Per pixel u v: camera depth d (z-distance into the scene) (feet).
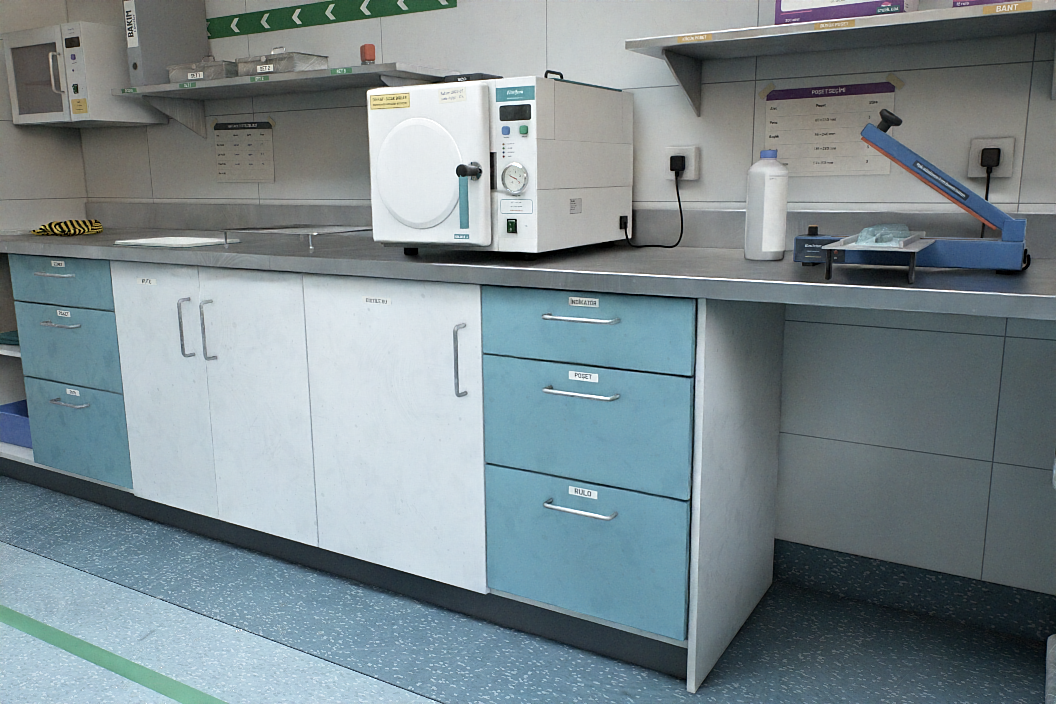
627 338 5.874
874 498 7.276
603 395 6.046
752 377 6.668
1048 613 6.733
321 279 7.236
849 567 7.469
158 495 8.937
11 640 6.985
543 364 6.256
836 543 7.508
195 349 8.231
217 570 8.179
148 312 8.501
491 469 6.663
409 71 7.985
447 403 6.774
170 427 8.637
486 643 6.848
